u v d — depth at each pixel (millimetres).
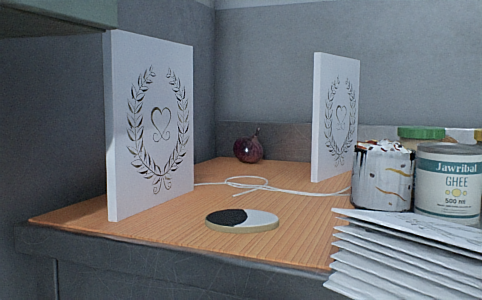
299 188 709
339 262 353
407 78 922
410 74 919
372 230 358
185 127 651
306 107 1015
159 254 435
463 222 498
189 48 650
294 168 905
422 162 522
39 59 564
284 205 597
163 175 601
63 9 332
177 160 634
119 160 510
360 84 961
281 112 1040
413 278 314
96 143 679
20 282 553
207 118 1069
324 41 981
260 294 396
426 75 907
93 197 679
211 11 1060
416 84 917
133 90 527
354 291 338
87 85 653
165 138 601
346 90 834
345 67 821
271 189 688
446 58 889
